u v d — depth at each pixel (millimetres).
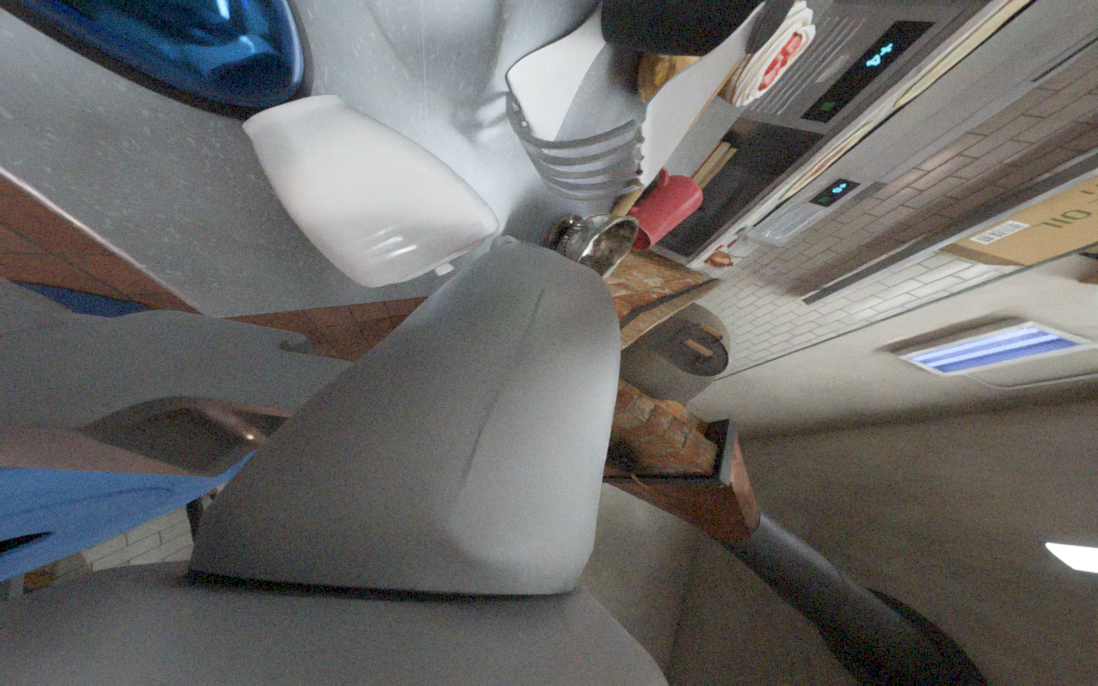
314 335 1047
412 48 106
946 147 982
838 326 1448
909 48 632
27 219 444
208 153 98
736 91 222
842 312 1408
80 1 53
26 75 69
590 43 139
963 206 1019
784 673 891
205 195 107
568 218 262
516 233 245
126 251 107
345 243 95
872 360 1429
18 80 69
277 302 164
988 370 1181
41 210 444
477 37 114
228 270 134
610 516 1566
